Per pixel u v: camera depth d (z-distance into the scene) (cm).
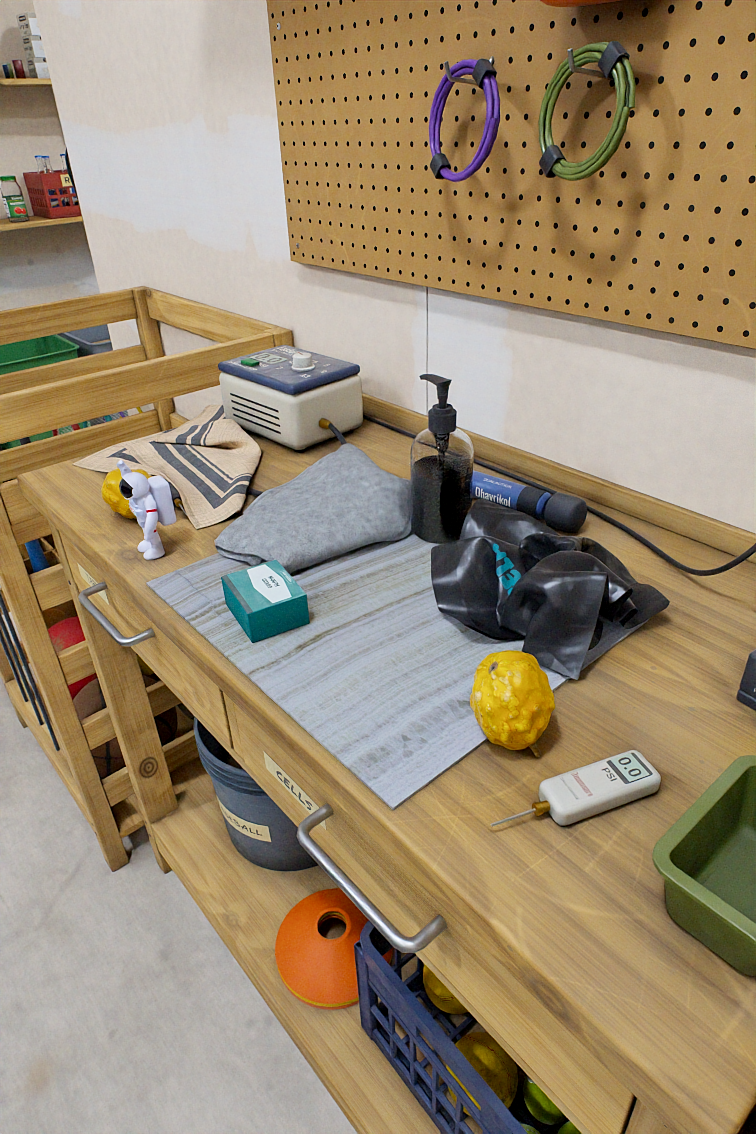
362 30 88.4
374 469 85.0
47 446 163.9
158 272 159.1
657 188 68.6
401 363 109.0
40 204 291.7
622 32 65.8
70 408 107.5
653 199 69.3
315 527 78.7
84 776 135.1
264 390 103.6
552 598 60.4
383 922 53.8
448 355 100.9
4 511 106.7
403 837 49.3
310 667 64.2
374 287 107.3
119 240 168.1
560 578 60.7
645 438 82.1
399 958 105.0
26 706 170.3
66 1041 122.5
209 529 87.1
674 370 76.4
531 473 95.7
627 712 58.6
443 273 93.0
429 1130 96.7
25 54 276.2
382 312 108.0
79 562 102.2
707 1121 35.0
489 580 69.8
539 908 44.6
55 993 129.3
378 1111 98.7
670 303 71.8
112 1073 118.1
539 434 93.7
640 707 59.0
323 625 69.4
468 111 81.2
